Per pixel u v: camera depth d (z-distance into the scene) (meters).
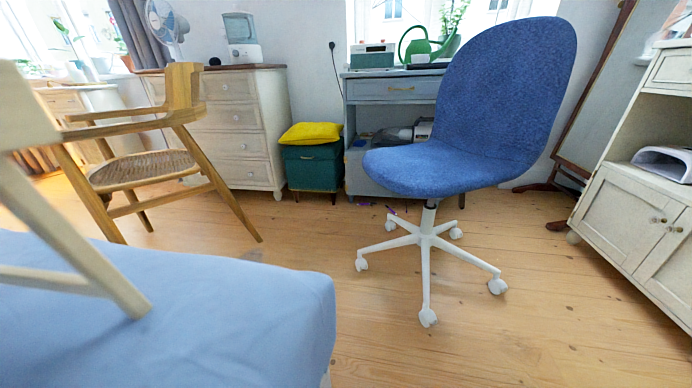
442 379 0.671
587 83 1.311
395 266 1.058
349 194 1.495
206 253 1.184
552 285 0.937
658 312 0.822
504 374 0.676
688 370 0.668
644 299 0.867
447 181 0.649
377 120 1.684
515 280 0.965
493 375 0.675
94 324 0.247
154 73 1.315
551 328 0.787
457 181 0.647
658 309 0.831
